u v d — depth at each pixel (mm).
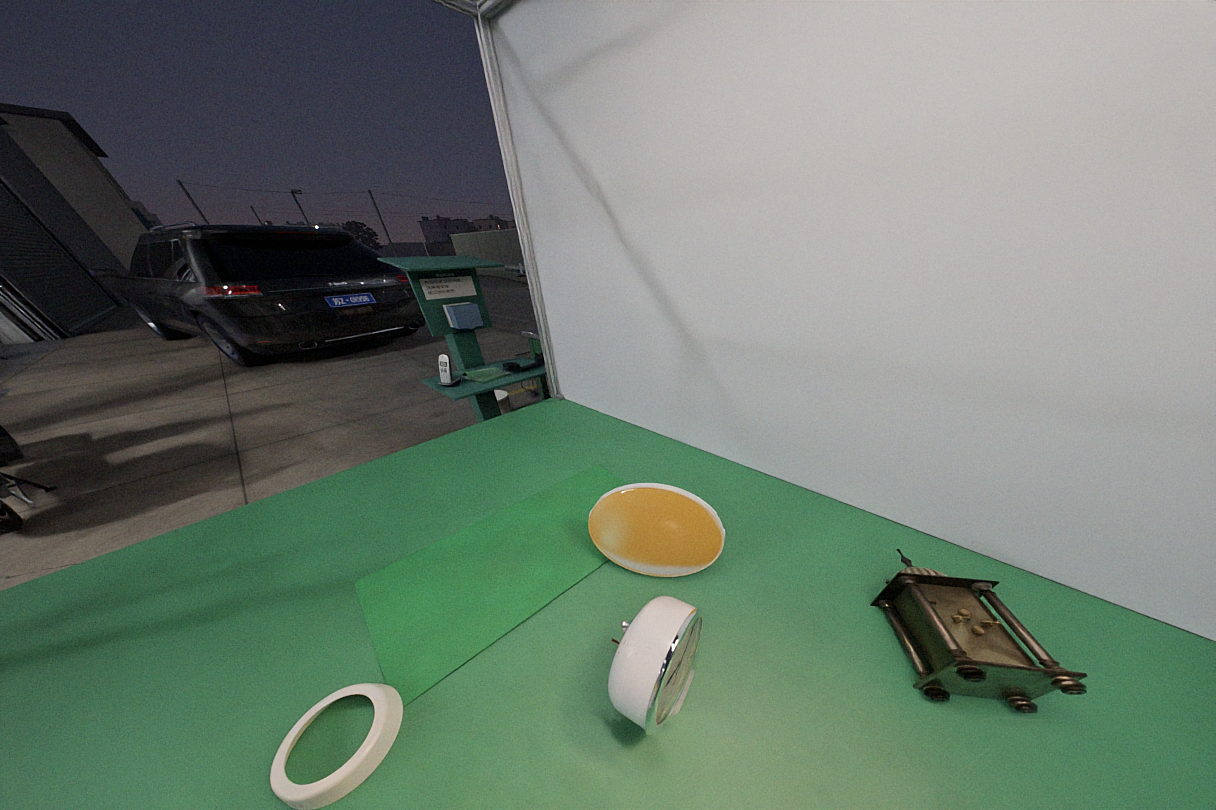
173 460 2051
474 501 635
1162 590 399
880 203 392
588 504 617
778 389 587
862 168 388
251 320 3191
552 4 517
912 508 539
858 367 491
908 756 308
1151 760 303
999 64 300
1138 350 327
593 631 414
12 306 4922
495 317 6364
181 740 328
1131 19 256
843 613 429
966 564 491
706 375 672
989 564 490
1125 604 427
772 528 561
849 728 327
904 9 318
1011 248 347
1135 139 277
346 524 587
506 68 624
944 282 390
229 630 424
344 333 3692
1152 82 262
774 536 545
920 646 375
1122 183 290
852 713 337
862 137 376
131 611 449
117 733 334
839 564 495
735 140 452
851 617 424
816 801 284
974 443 446
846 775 298
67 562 1371
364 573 496
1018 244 342
